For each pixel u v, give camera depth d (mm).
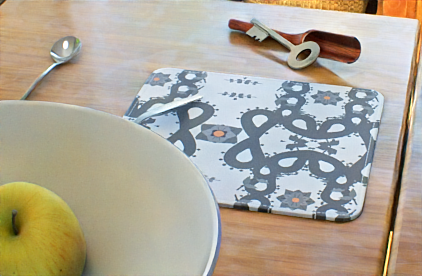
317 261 652
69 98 841
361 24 987
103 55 915
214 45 938
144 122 802
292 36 937
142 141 616
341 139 785
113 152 630
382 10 2292
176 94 845
